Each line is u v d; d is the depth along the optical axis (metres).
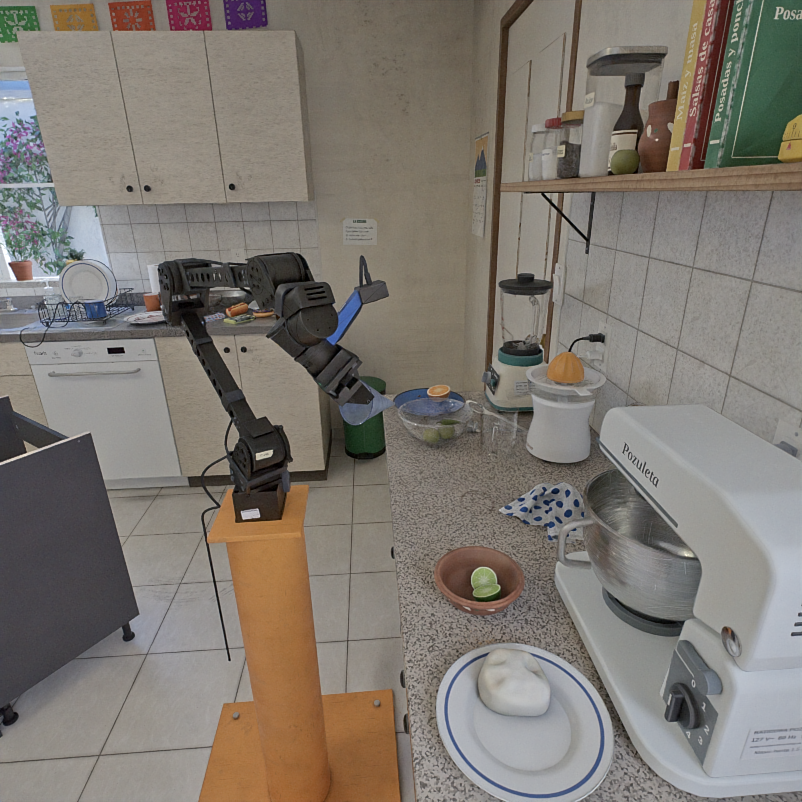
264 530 0.988
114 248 2.839
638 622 0.687
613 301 1.209
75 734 1.535
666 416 0.650
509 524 0.967
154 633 1.885
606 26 1.196
